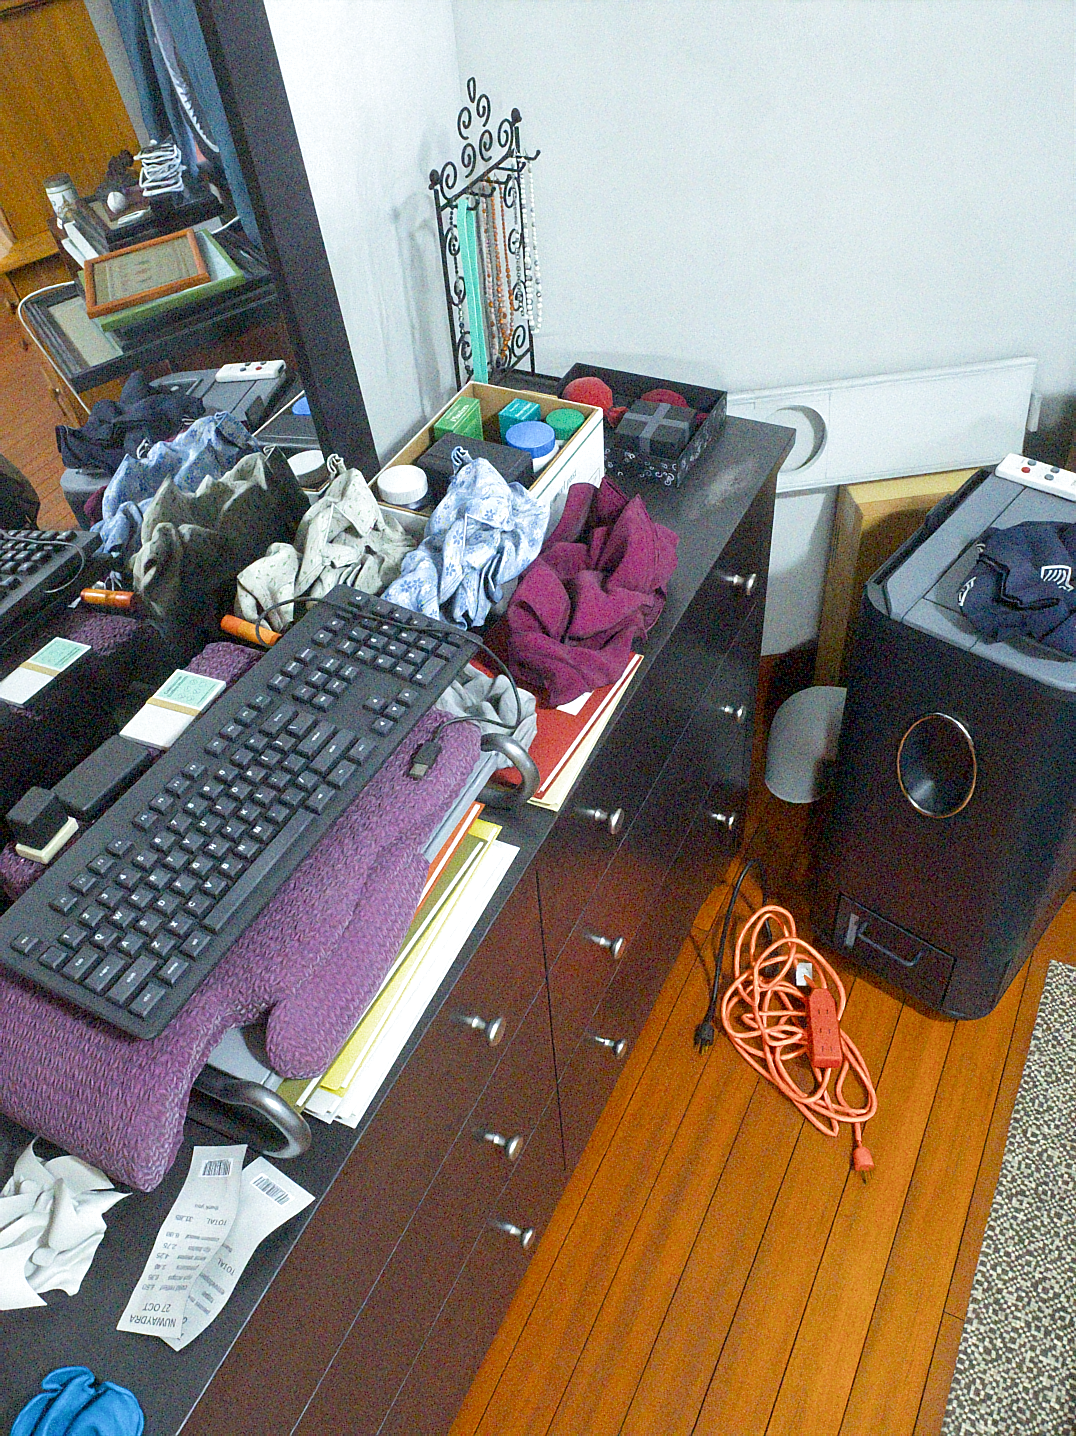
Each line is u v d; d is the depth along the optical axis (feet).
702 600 4.878
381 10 4.438
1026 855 5.199
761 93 5.228
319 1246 3.190
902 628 4.871
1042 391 6.492
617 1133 5.998
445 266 4.724
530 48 4.978
